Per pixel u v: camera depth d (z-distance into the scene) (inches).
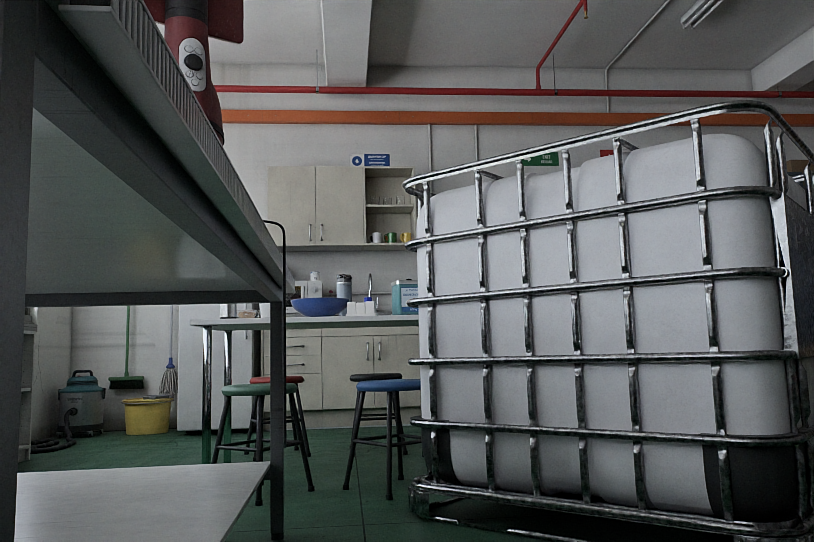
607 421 75.69
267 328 141.78
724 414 67.64
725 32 226.55
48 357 205.50
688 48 237.75
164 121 23.20
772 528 65.43
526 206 85.07
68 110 19.09
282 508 82.48
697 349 70.18
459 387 88.74
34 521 55.76
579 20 215.28
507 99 247.67
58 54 16.85
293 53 232.93
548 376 80.71
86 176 31.55
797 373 73.37
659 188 73.99
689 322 70.90
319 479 121.90
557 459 79.80
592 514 74.79
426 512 88.93
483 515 91.60
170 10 51.39
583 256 79.04
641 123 74.30
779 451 66.72
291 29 215.95
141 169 25.10
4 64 14.09
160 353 224.98
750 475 66.50
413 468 130.87
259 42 224.23
